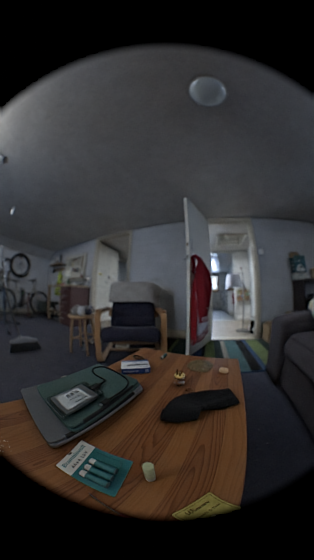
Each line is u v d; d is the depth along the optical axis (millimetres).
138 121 591
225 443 124
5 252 2028
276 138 505
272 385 620
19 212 1313
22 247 2486
